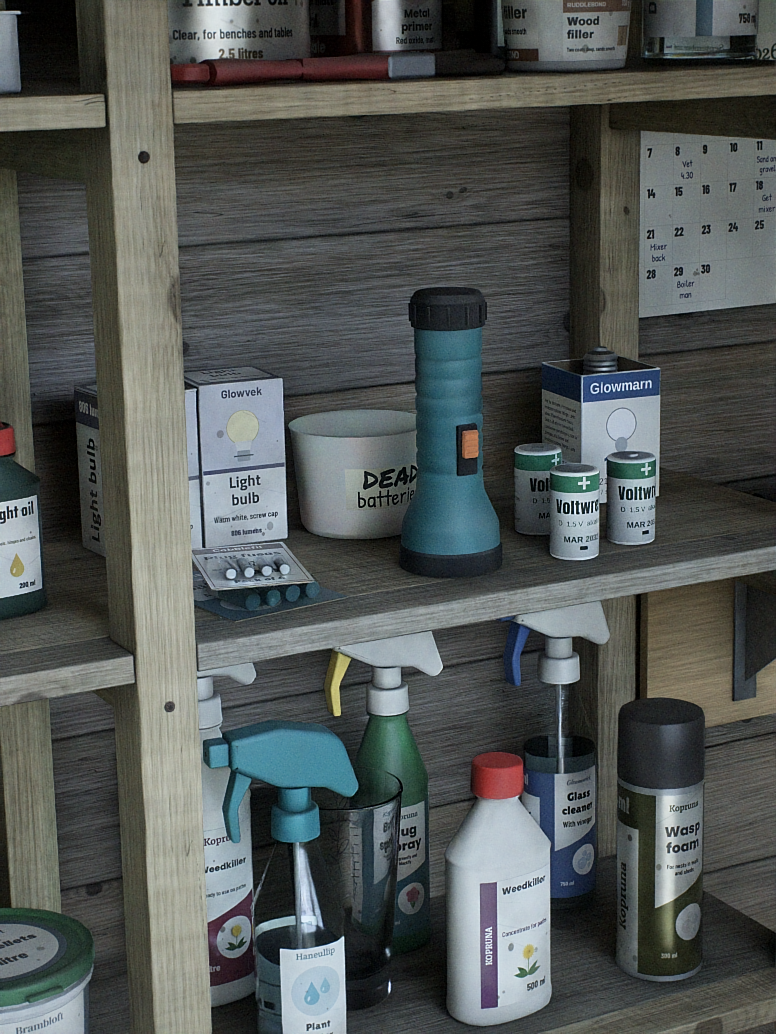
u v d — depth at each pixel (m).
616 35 1.334
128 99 1.143
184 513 1.209
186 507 1.209
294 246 1.567
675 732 1.496
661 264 1.711
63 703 1.553
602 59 1.331
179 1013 1.275
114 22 1.131
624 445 1.553
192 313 1.539
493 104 1.254
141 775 1.232
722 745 1.868
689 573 1.396
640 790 1.512
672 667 1.747
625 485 1.425
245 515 1.454
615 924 1.637
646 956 1.539
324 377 1.601
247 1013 1.505
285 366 1.584
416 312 1.339
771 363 1.804
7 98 1.114
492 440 1.685
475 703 1.729
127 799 1.260
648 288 1.710
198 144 1.515
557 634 1.611
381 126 1.582
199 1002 1.280
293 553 1.431
